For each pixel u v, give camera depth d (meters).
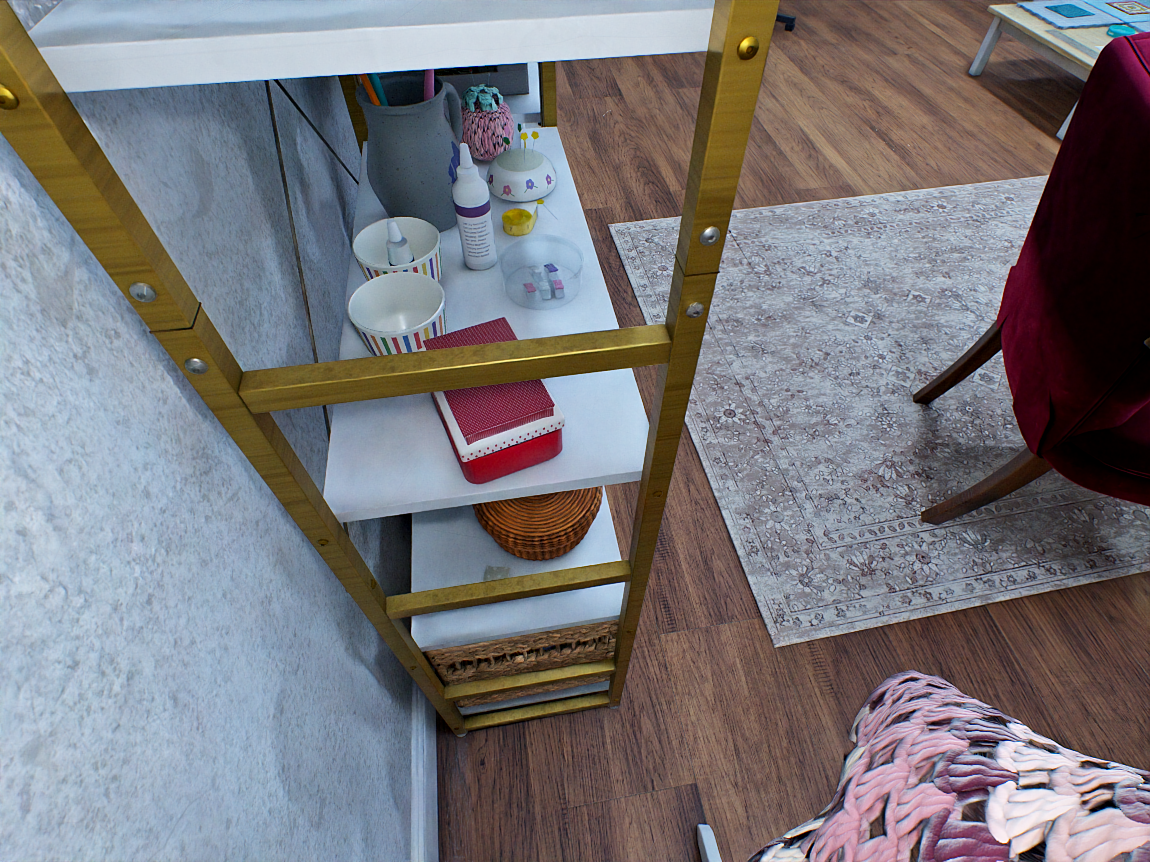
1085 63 2.267
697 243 0.314
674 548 1.293
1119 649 1.160
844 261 1.916
